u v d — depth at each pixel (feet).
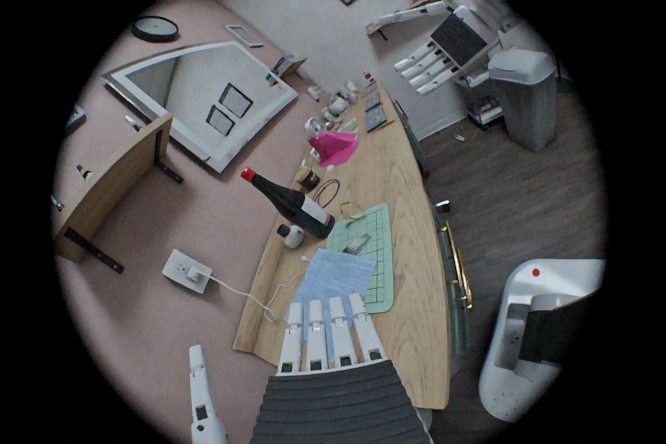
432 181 4.348
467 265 2.704
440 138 4.940
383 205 1.317
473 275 2.529
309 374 0.264
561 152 1.884
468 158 3.820
